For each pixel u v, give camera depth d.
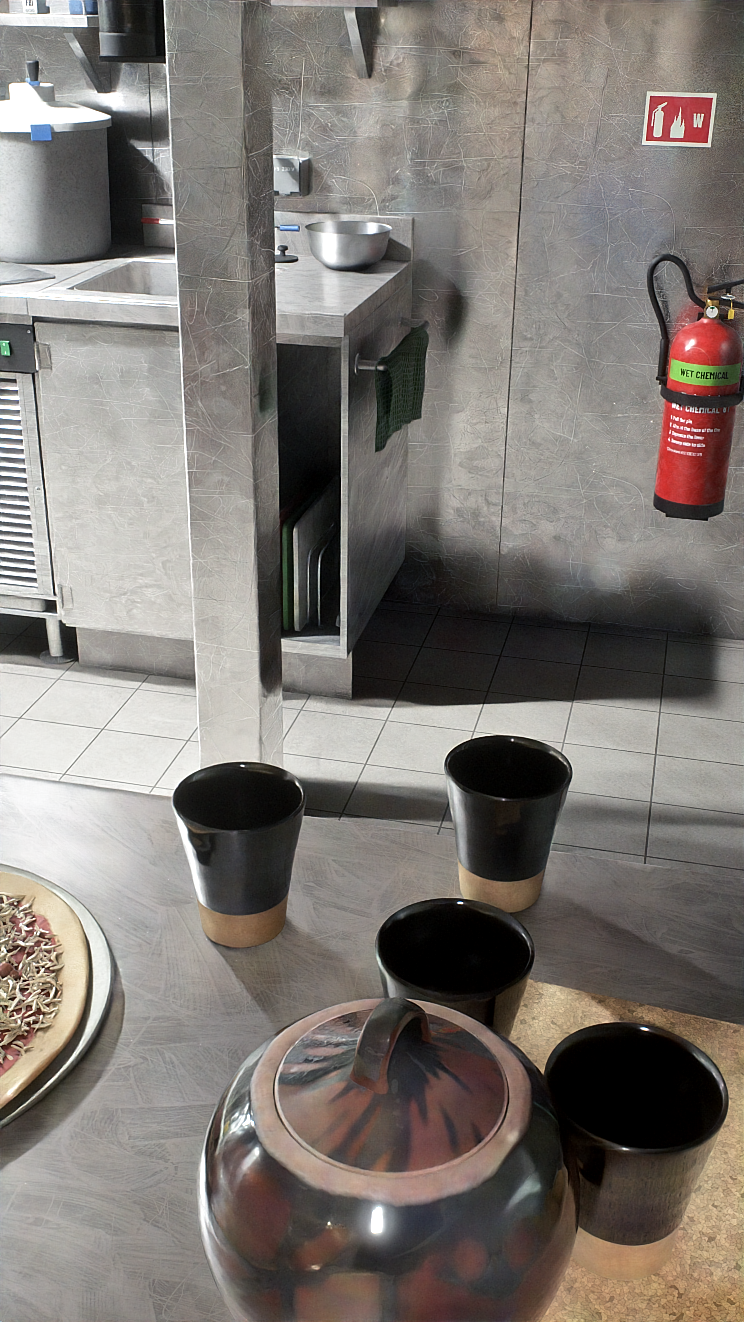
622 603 3.520
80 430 2.945
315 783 2.828
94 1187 0.705
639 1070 0.673
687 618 3.497
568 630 3.528
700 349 3.033
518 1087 0.562
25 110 3.026
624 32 2.953
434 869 0.966
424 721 3.076
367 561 3.158
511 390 3.348
